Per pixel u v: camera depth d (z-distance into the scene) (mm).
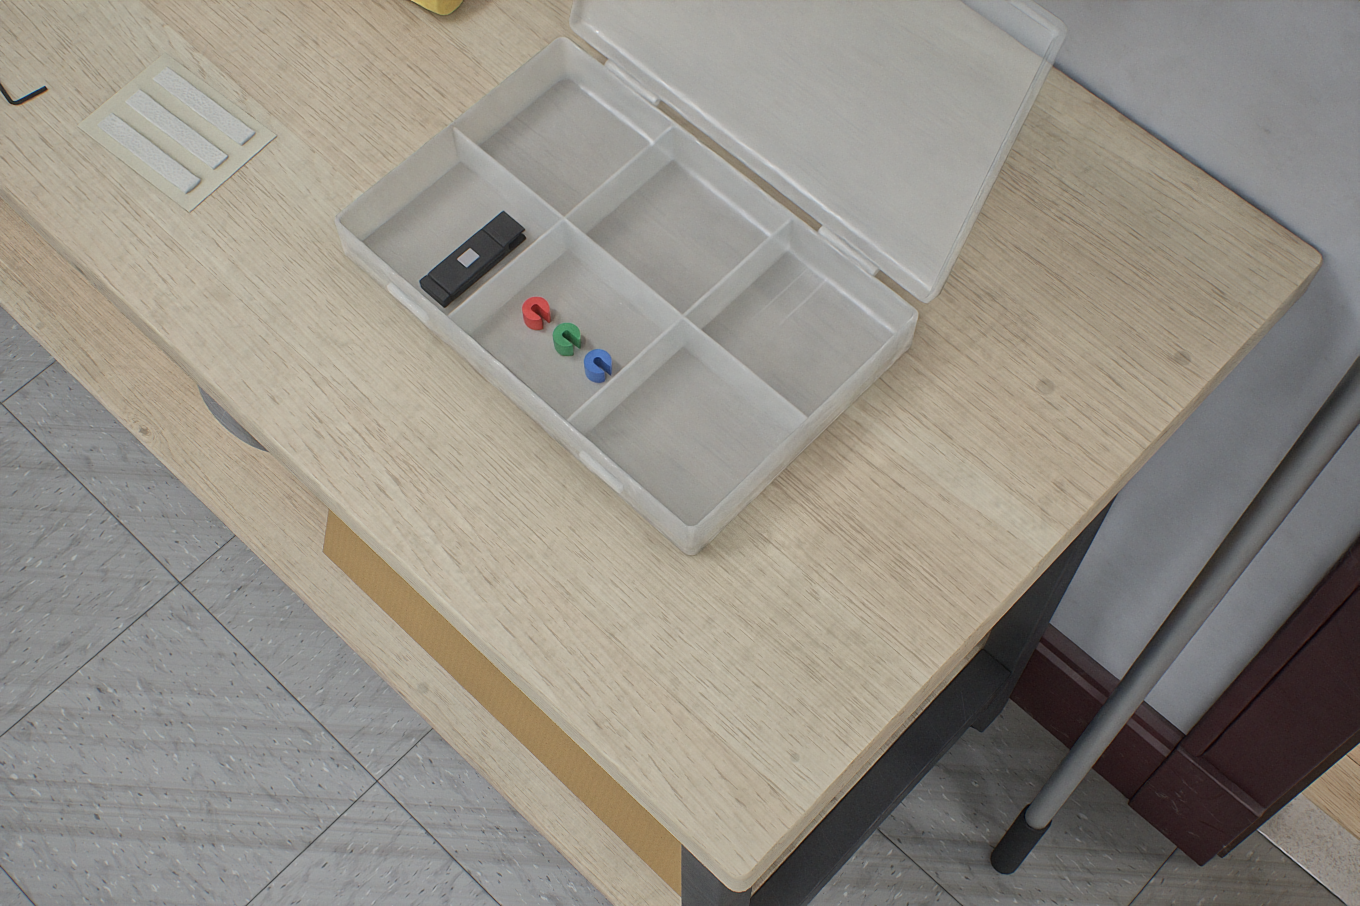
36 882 1683
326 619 1589
